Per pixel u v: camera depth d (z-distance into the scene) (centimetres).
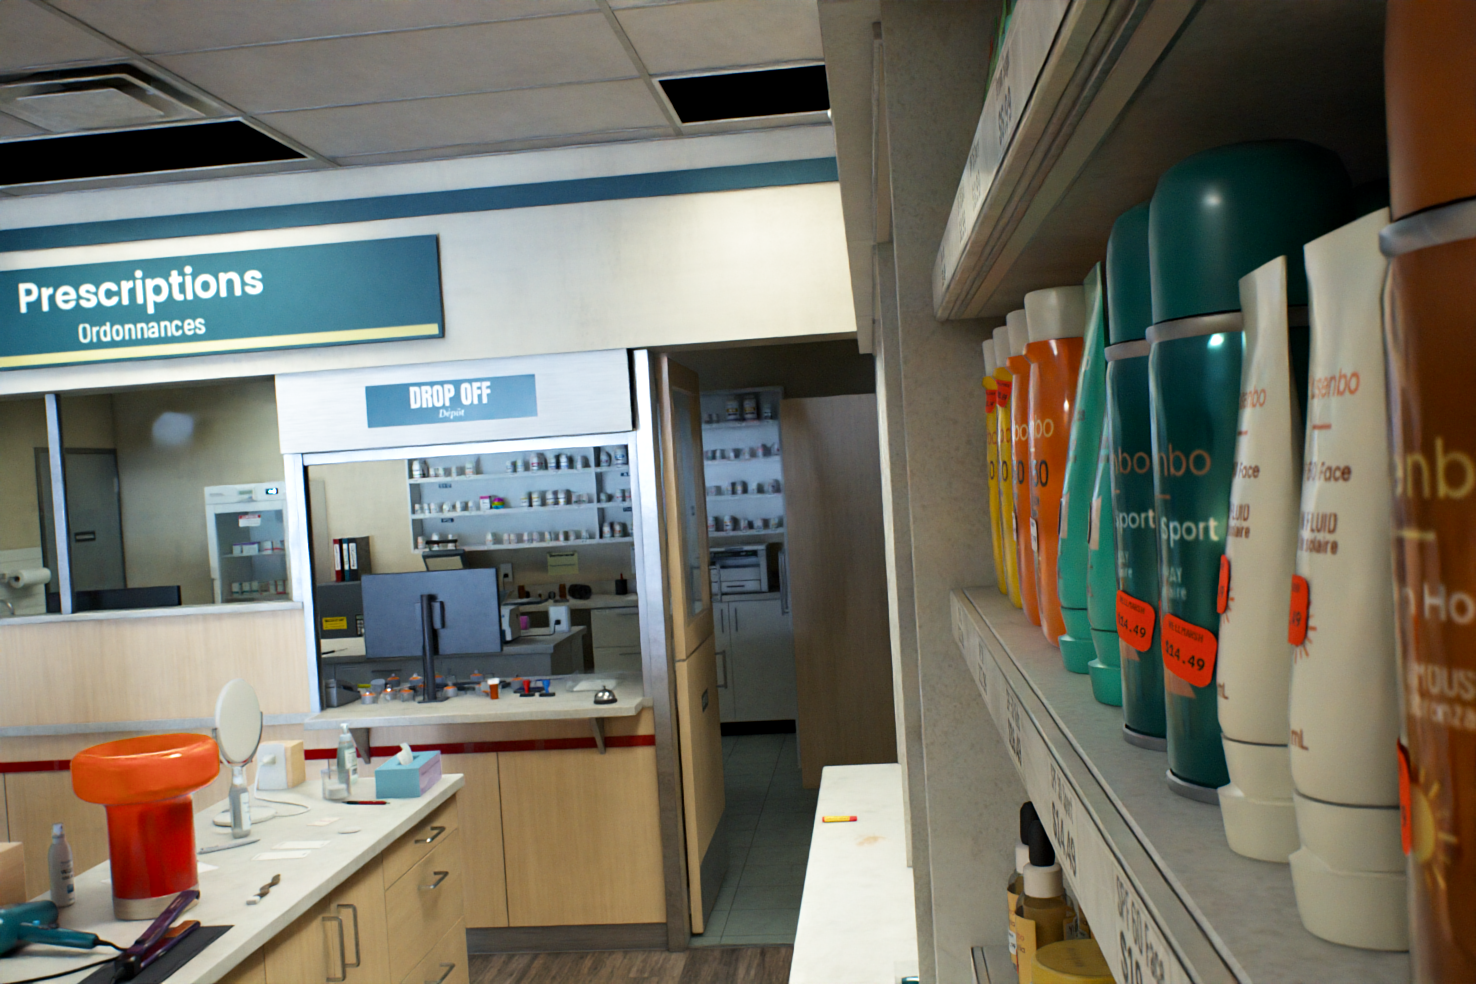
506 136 473.0
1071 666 52.7
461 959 388.0
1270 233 31.2
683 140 487.6
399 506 994.6
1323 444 23.2
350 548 963.5
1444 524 17.3
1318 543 23.0
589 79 411.3
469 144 478.2
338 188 501.9
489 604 532.8
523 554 986.1
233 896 284.4
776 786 765.0
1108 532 44.9
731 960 497.8
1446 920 17.7
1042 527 59.0
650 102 441.4
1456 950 17.6
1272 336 27.0
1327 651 22.7
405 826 342.3
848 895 275.8
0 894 270.2
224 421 1006.3
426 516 969.1
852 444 744.8
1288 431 26.6
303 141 462.6
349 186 501.5
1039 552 59.7
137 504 1016.1
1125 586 39.3
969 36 89.1
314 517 978.3
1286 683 27.2
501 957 516.4
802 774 754.9
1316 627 23.0
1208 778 32.5
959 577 90.5
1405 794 18.5
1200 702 32.6
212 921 268.3
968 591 87.3
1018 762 49.4
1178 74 33.4
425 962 358.6
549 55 385.7
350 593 946.6
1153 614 38.2
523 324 496.5
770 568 942.4
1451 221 16.9
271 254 502.5
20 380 518.2
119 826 271.7
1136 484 38.5
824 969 236.2
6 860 272.6
